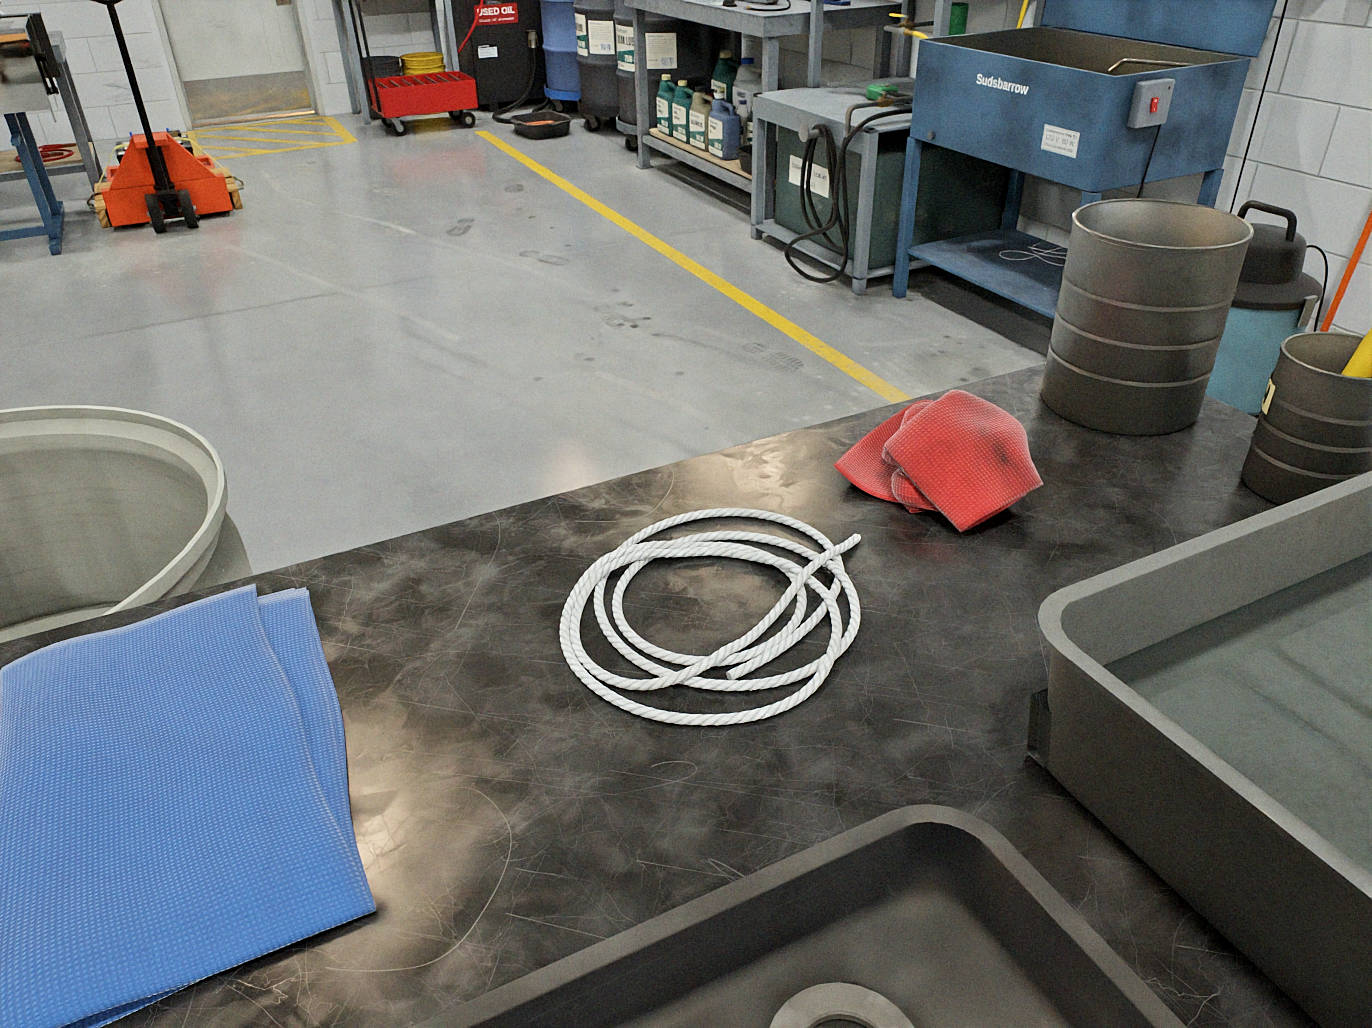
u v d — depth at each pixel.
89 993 0.449
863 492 0.819
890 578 0.720
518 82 7.078
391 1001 0.458
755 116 4.273
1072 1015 0.432
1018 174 3.875
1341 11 2.834
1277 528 0.596
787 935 0.467
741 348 3.535
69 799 0.546
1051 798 0.548
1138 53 3.301
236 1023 0.450
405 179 5.588
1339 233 2.997
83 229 4.913
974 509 0.751
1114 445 0.875
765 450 0.881
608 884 0.508
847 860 0.468
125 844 0.524
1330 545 0.632
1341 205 2.971
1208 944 0.473
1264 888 0.437
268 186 5.523
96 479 1.281
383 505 2.705
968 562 0.734
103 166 5.990
